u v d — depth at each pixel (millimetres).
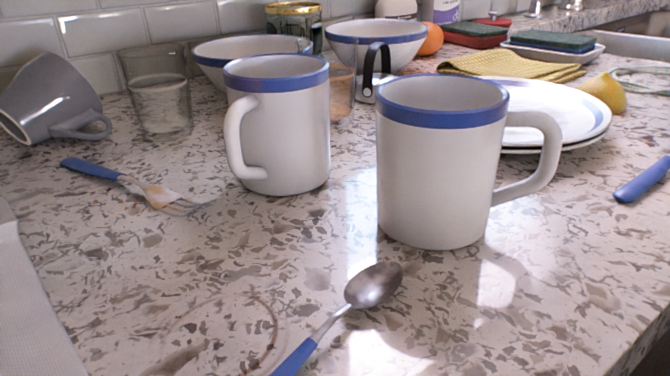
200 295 274
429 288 274
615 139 456
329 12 806
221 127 516
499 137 279
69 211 364
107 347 242
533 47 725
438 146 266
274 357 233
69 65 476
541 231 322
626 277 278
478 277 282
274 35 644
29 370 219
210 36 690
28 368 220
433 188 280
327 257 303
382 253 305
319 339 231
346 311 245
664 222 328
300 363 221
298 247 314
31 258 312
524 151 393
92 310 266
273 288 278
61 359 227
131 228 340
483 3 1053
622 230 321
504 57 708
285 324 252
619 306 258
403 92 325
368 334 244
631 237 314
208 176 411
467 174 276
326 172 388
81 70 601
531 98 529
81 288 283
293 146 352
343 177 402
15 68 559
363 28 736
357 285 270
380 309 260
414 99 331
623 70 651
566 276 280
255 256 306
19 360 224
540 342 237
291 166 360
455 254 302
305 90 337
